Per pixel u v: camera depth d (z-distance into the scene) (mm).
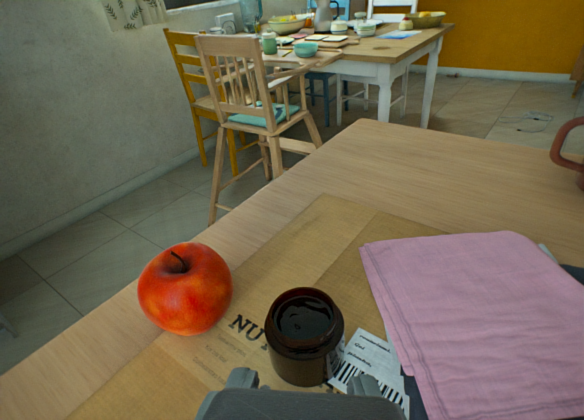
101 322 304
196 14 2295
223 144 1664
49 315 1498
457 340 243
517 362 228
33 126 1767
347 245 351
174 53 2044
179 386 247
